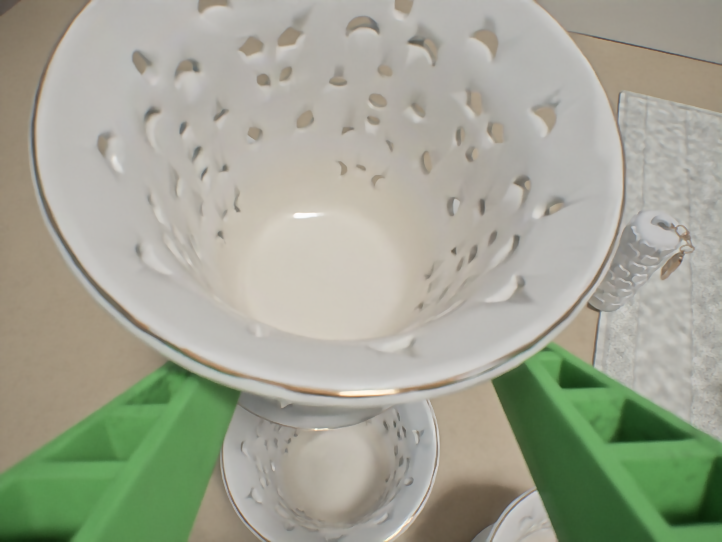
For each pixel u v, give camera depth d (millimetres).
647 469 53
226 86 118
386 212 165
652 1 553
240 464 236
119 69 91
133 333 67
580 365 74
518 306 80
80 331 385
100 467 54
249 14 110
